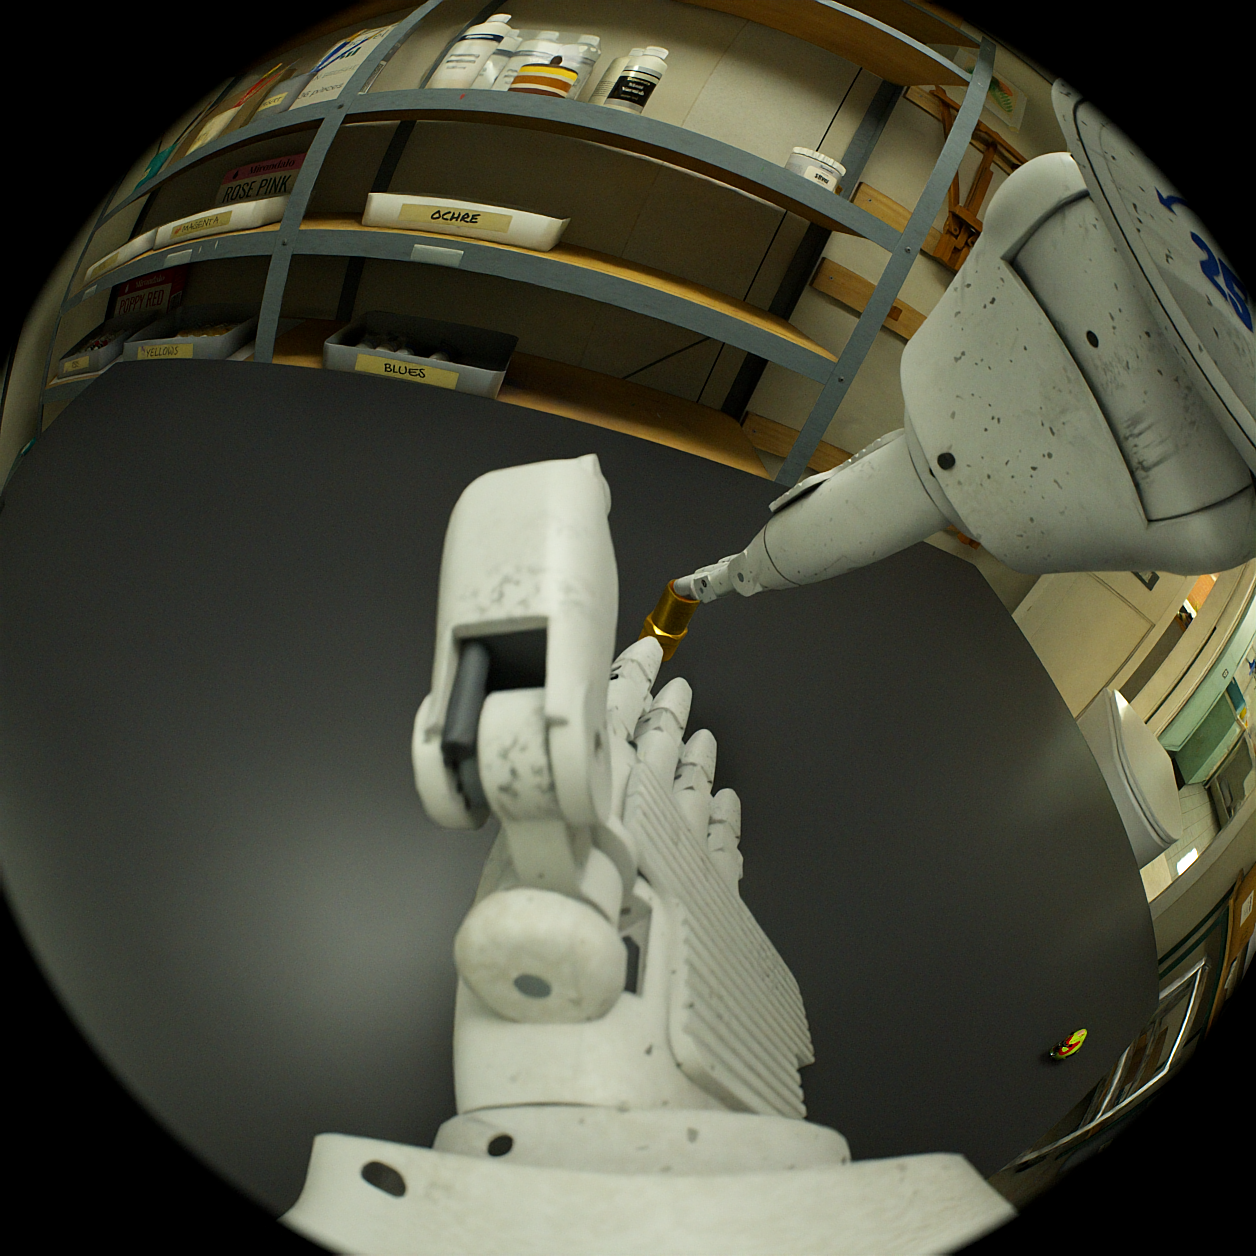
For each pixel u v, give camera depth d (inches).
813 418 31.06
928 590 27.86
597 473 3.75
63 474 11.08
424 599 14.71
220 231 18.06
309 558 14.09
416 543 16.19
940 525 5.96
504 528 2.48
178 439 15.34
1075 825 17.97
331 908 8.26
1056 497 4.05
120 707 8.39
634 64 17.54
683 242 35.41
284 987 6.69
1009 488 4.46
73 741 6.93
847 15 10.26
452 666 2.26
